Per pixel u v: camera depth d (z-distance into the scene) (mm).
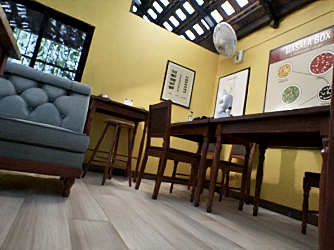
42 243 734
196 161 2109
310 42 2528
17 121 1249
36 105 1777
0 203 1046
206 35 4141
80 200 1363
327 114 1117
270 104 2804
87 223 992
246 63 3407
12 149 1238
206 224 1368
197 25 4136
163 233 1053
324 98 2242
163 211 1494
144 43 3407
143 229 1055
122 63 3223
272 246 1180
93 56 3036
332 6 2436
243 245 1103
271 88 2850
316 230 1873
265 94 2909
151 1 4362
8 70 1773
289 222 1985
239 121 1655
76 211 1132
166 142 1940
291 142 1829
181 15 4195
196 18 3947
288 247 1221
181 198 2171
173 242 961
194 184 2078
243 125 1617
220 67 3983
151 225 1140
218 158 1788
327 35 2378
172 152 1978
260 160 2035
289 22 2879
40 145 1311
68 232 857
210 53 4006
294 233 1591
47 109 1795
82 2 3012
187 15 4080
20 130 1246
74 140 1374
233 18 3514
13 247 680
